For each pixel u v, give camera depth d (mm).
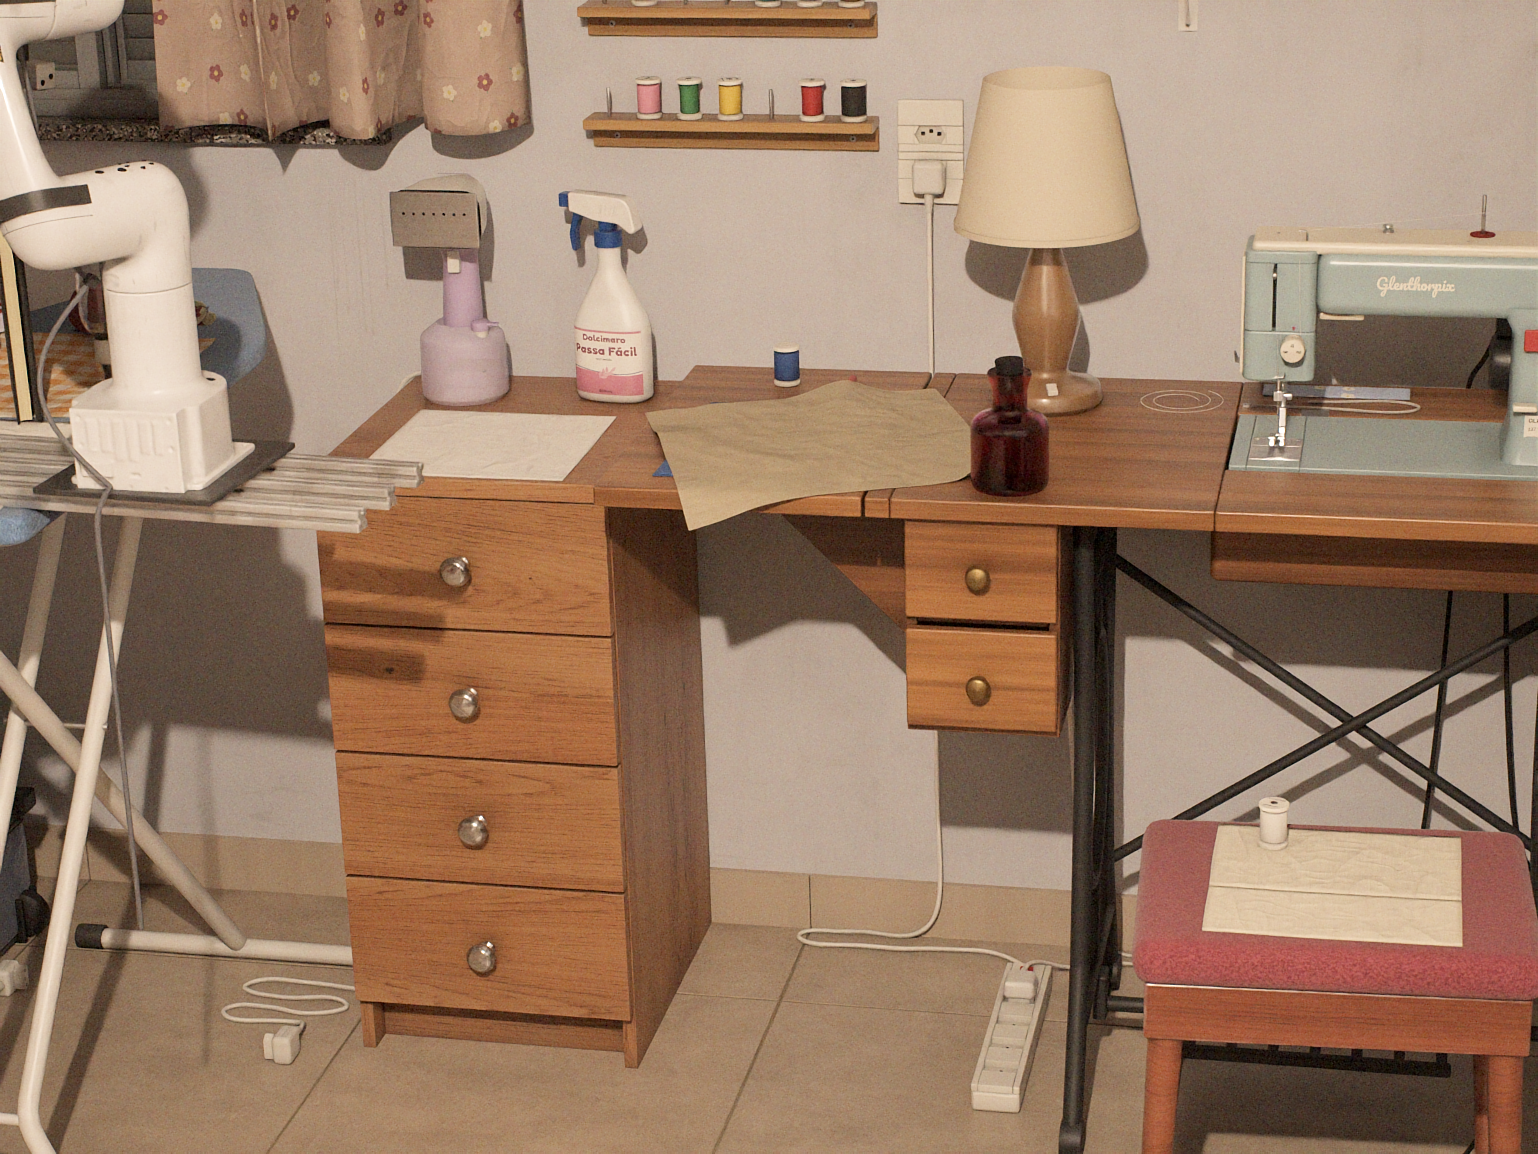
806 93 3440
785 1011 3633
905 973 3717
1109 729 3445
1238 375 3489
